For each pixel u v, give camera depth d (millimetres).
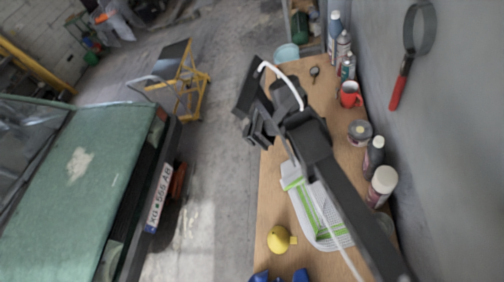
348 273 648
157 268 1824
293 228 773
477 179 285
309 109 373
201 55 3466
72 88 4382
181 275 1723
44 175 1607
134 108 1851
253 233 1706
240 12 3797
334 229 723
